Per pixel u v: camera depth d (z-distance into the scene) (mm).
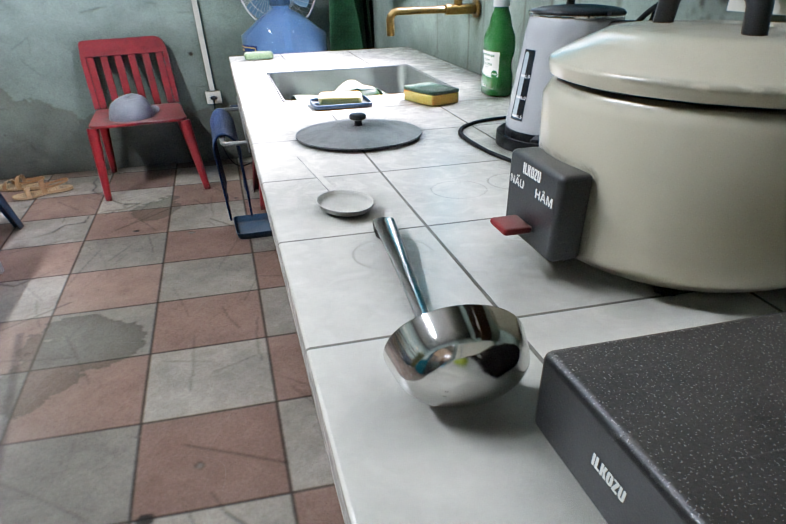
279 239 605
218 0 2800
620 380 275
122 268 2098
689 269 440
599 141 429
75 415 1409
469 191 718
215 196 2733
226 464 1262
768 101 358
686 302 477
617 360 289
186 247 2243
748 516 206
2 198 2352
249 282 1984
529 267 537
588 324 452
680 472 225
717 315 458
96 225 2455
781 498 212
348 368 409
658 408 258
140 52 2796
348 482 320
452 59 1600
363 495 311
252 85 1378
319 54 1818
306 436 1331
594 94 428
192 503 1169
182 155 3189
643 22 485
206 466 1257
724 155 382
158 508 1159
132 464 1265
